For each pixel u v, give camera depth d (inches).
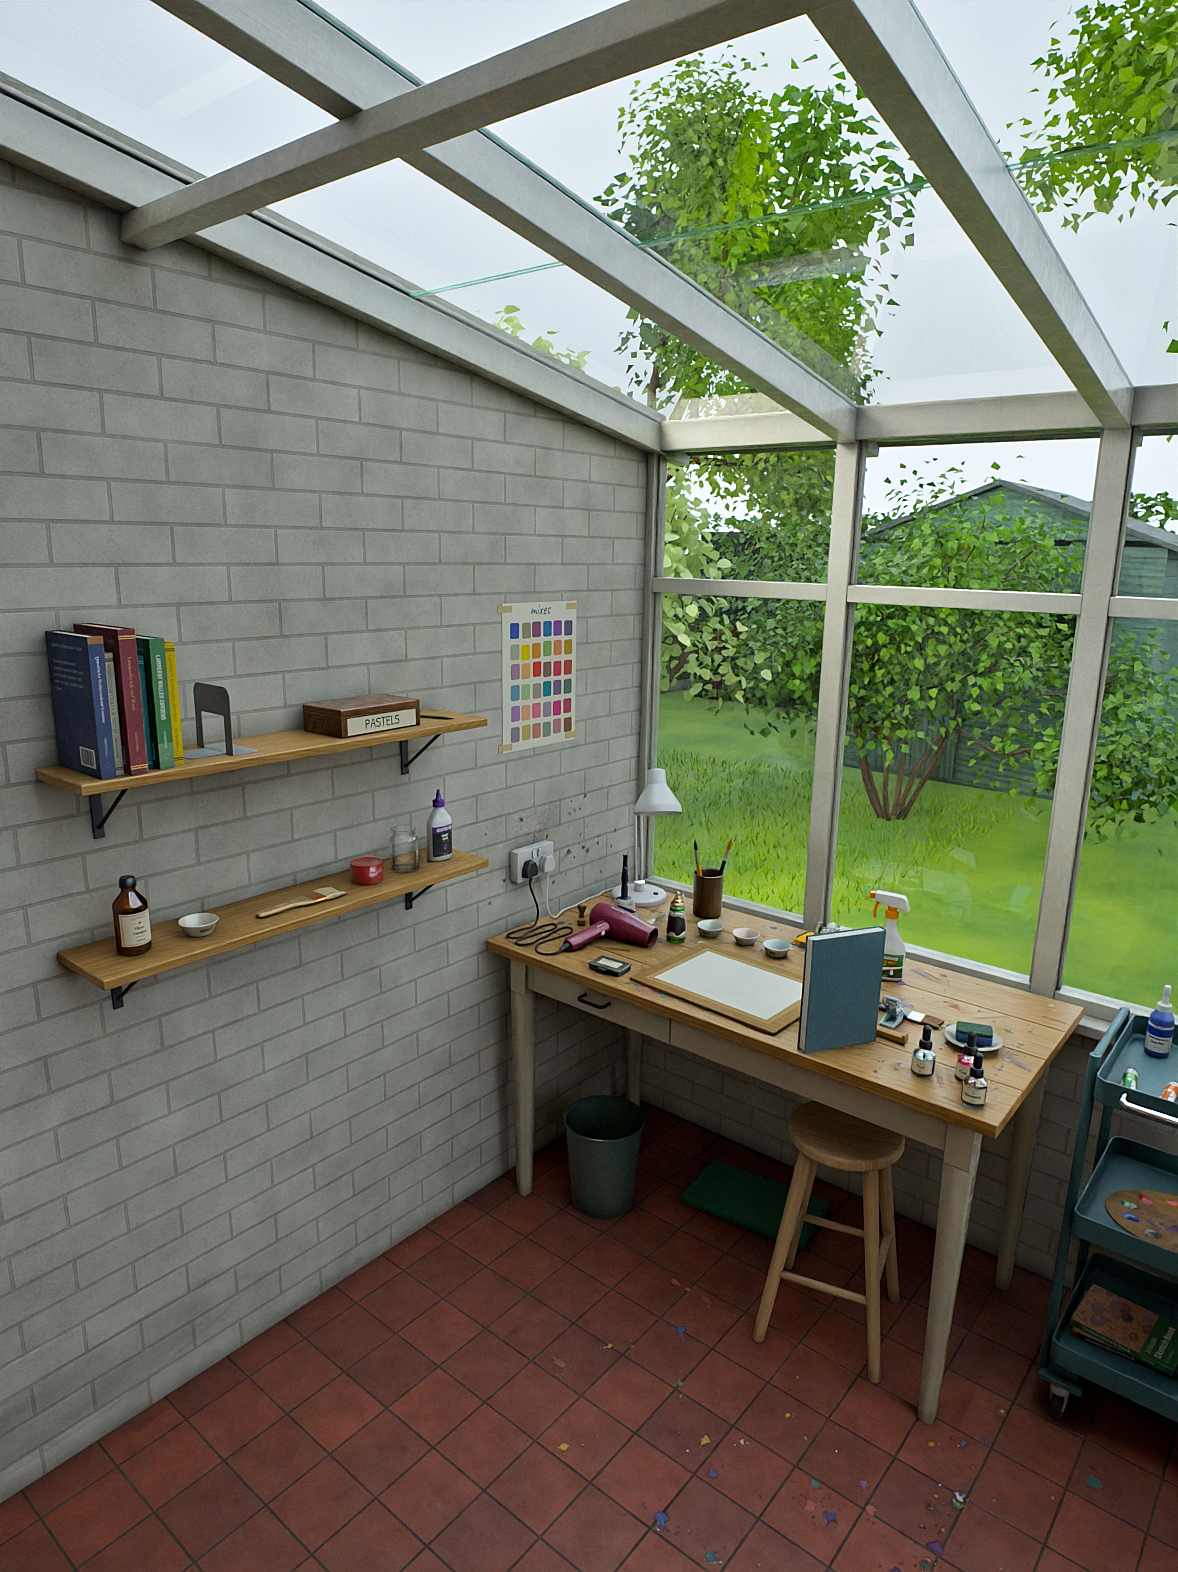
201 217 60.87
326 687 85.35
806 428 101.17
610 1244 104.45
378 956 95.17
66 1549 70.69
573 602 108.75
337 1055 93.19
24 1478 75.23
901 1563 71.08
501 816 105.52
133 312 67.56
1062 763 91.44
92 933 72.72
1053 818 93.50
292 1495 75.52
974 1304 96.59
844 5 37.89
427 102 46.53
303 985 88.72
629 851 125.25
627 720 120.28
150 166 65.38
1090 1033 91.96
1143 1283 89.49
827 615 103.88
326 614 84.10
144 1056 77.63
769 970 97.71
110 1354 79.44
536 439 100.17
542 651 106.14
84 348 65.51
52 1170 73.21
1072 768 90.95
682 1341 91.58
